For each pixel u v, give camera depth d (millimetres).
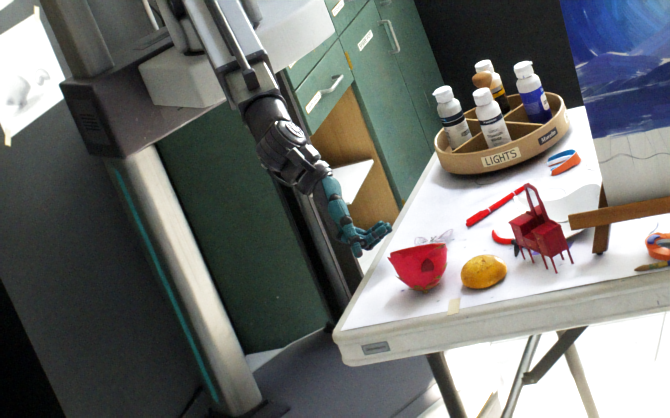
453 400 2592
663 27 2385
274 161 2713
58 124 3797
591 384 3598
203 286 3363
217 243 4233
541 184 2811
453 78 5048
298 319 4261
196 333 3378
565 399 3576
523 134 2957
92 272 3787
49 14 3214
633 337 3729
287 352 3682
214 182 4164
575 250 2521
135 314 3914
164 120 3253
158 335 3987
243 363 3429
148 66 3185
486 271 2497
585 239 2546
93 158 3900
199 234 4236
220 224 4208
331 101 4204
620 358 3661
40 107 3745
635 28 2401
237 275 4256
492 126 2899
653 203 2395
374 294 2622
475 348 3394
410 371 3396
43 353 3546
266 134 2729
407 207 2923
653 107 2401
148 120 3231
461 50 5005
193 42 3134
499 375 3487
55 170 3744
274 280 4233
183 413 4004
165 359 3992
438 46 5019
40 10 3838
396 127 4578
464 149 2948
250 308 4286
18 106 3667
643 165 2413
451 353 3408
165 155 4169
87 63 3201
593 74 2430
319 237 3566
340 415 3323
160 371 3959
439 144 3041
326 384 3471
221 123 4091
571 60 4927
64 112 3832
